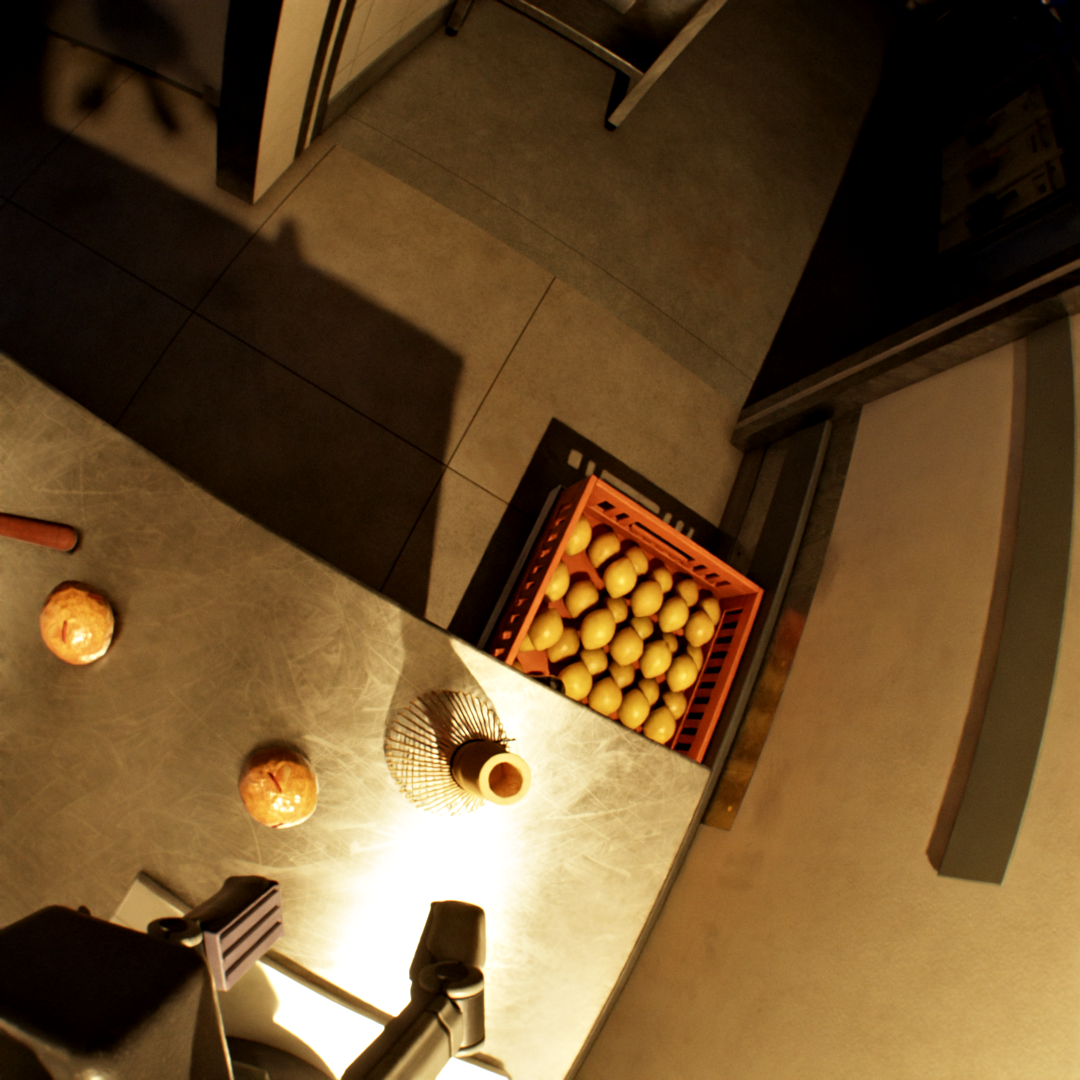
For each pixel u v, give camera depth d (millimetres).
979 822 648
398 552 1324
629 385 1582
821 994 699
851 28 2507
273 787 331
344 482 1304
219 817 347
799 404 1450
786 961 784
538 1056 387
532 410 1478
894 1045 559
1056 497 761
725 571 1258
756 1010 768
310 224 1351
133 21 952
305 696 379
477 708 416
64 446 342
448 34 1569
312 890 359
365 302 1373
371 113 1447
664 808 452
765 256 1846
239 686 365
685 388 1643
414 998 101
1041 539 760
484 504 1405
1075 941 449
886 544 1070
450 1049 96
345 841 372
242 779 334
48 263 1110
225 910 125
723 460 1652
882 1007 610
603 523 1308
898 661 921
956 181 2152
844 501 1233
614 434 1545
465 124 1539
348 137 1415
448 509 1375
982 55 2594
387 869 378
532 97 1635
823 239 1976
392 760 391
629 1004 981
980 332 993
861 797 848
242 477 1229
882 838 775
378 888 374
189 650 357
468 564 1373
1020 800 612
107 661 336
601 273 1608
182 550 364
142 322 1186
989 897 582
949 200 2154
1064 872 511
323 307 1337
